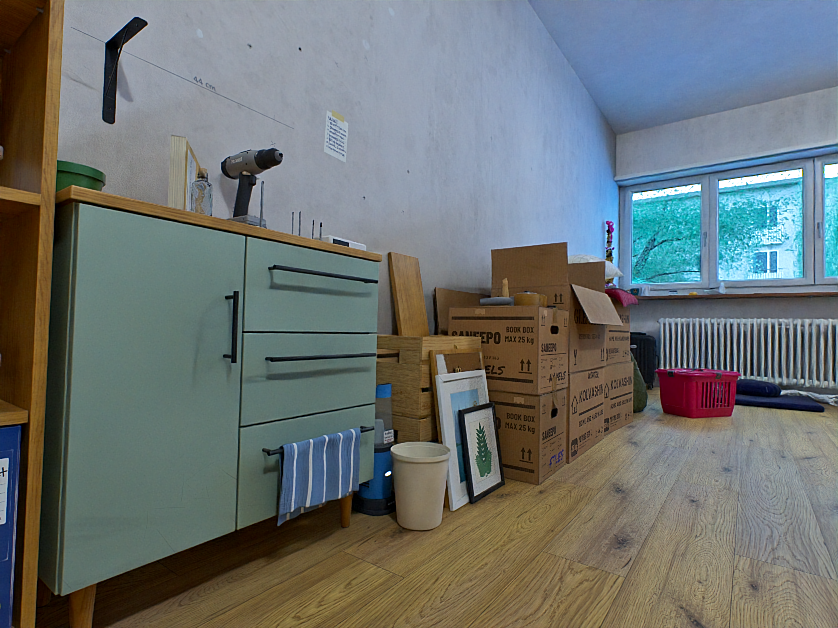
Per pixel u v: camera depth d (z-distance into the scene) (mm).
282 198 1422
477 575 1040
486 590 981
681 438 2463
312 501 1045
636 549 1183
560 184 3514
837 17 3086
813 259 4107
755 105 4265
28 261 727
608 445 2274
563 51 3527
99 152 1021
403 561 1096
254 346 980
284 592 957
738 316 4468
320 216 1548
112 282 761
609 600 954
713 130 4456
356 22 1689
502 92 2688
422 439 1470
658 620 891
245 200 1190
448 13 2206
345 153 1642
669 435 2530
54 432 745
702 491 1634
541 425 1677
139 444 795
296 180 1466
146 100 1101
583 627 865
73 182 878
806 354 4001
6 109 846
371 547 1162
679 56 3558
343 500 1269
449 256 2214
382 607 913
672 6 3017
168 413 835
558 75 3477
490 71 2564
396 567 1067
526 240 2978
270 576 1017
